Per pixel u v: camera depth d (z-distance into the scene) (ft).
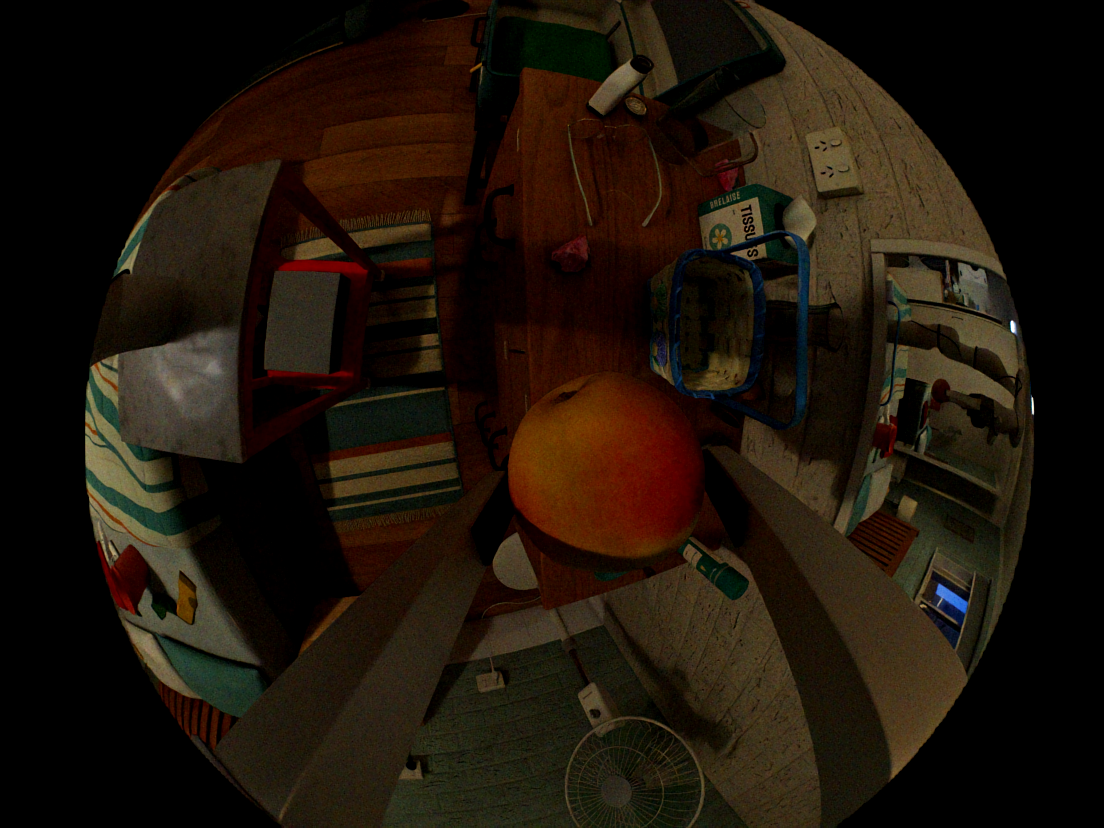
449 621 0.189
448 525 0.242
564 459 0.231
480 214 2.587
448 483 4.045
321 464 3.374
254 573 2.443
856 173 0.722
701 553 1.770
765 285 1.561
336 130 2.176
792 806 0.925
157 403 0.656
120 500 0.887
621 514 0.223
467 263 3.376
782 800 1.073
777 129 1.037
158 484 1.157
